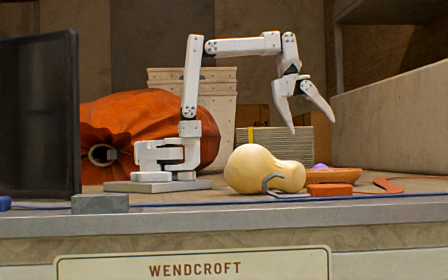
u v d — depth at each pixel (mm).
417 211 680
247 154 882
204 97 2283
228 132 2298
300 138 1703
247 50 1046
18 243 640
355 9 1978
